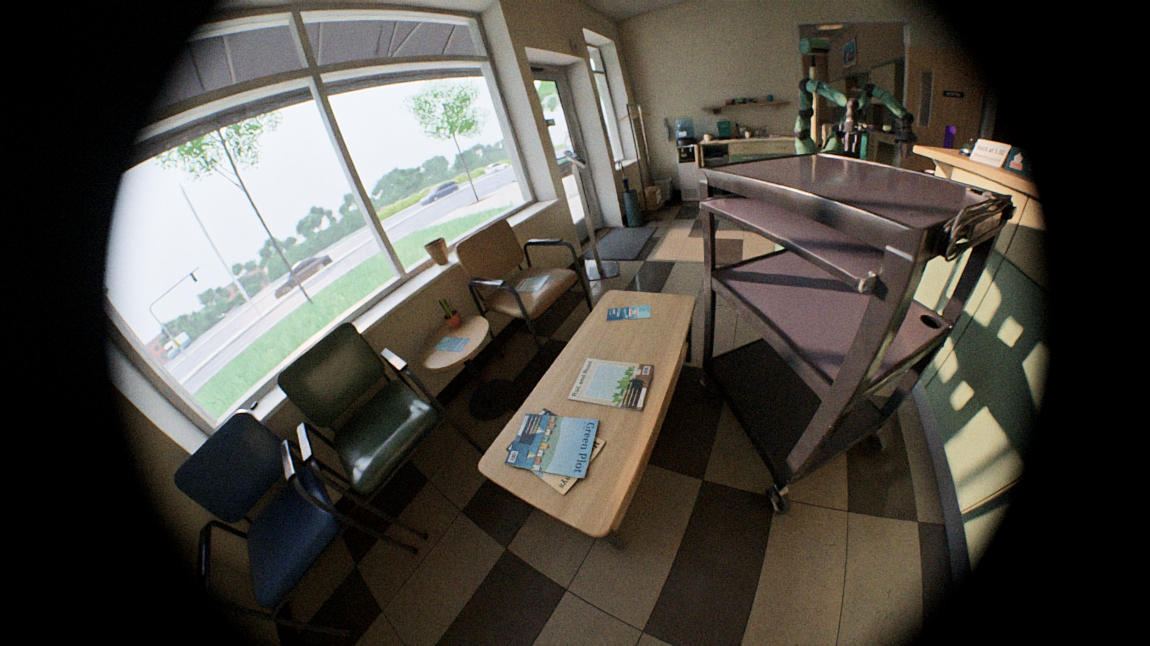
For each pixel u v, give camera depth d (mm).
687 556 727
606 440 802
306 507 651
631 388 941
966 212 201
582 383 1018
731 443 1035
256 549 483
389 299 1421
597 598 677
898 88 2307
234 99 600
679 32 2696
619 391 944
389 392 1143
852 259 355
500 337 2030
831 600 431
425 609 673
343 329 1021
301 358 867
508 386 1672
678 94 3289
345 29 1319
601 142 3035
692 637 502
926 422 668
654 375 967
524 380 1706
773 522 716
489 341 1951
